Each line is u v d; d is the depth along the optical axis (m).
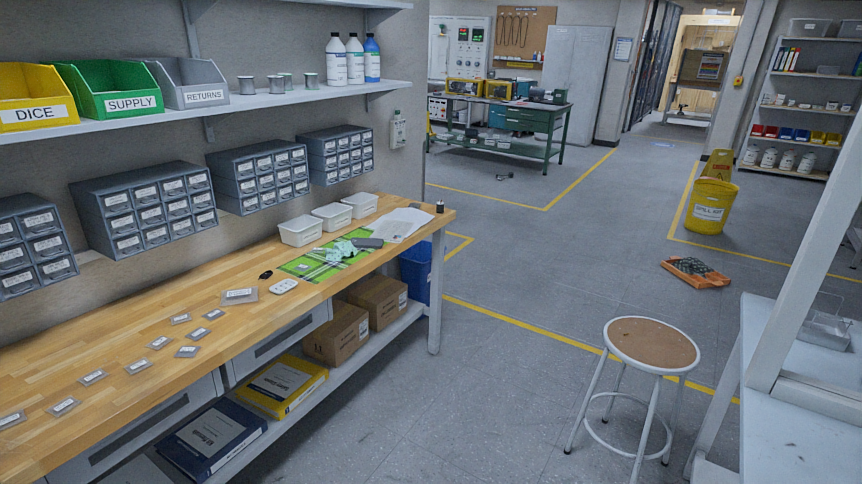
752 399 1.162
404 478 1.929
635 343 1.753
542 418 2.255
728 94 6.610
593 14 7.255
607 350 1.801
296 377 1.973
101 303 1.436
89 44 1.237
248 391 1.899
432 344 2.624
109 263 1.426
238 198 1.583
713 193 4.252
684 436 2.184
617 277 3.592
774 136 6.267
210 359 1.237
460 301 3.196
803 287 1.054
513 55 8.124
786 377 1.172
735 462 2.060
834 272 3.801
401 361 2.602
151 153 1.448
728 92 6.601
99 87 1.261
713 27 11.001
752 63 6.342
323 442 2.081
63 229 1.158
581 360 2.665
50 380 1.138
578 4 7.317
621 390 2.452
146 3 1.327
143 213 1.317
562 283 3.476
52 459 0.956
